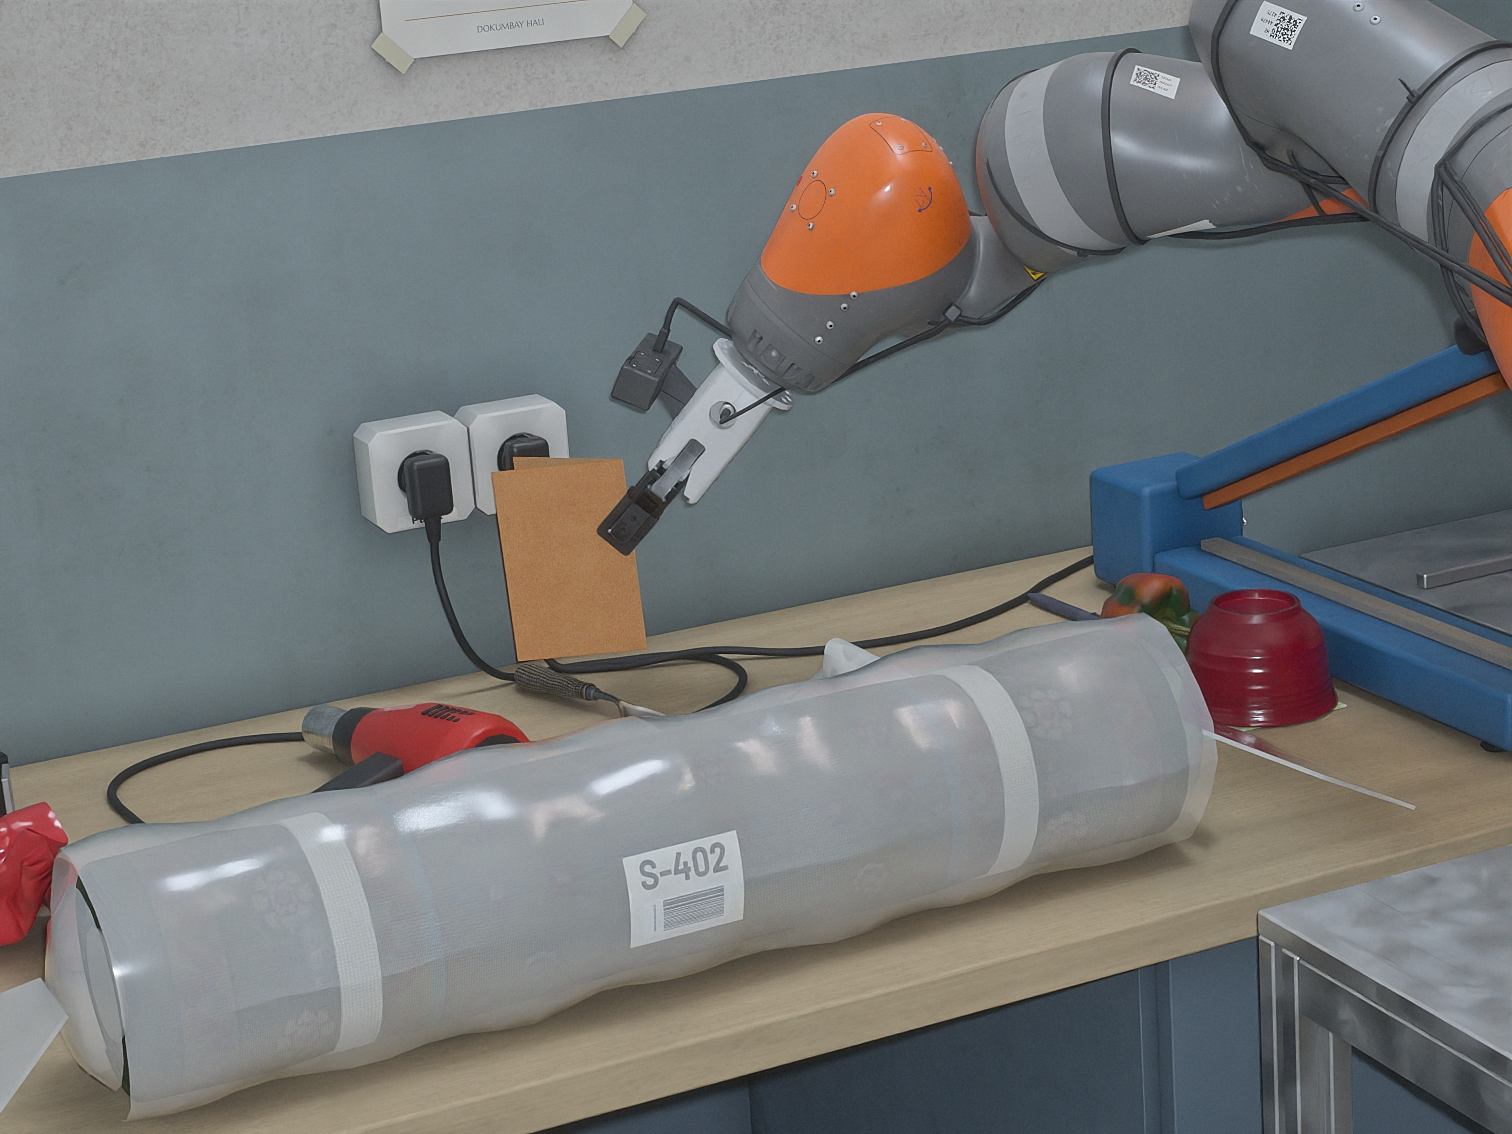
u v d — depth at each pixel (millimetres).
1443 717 2162
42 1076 1777
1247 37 1868
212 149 2289
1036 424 2657
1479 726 2125
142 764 2292
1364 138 1811
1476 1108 1647
